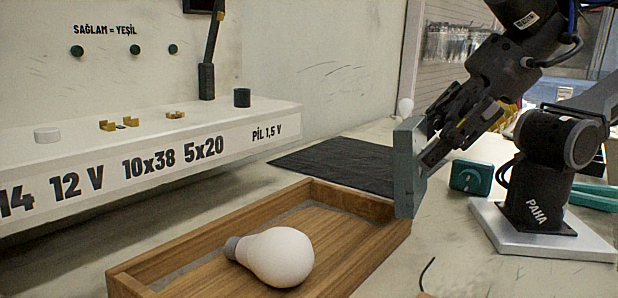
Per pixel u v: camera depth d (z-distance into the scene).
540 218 0.514
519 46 0.422
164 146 0.431
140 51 0.522
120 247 0.461
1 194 0.311
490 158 0.882
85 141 0.386
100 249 0.455
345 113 1.061
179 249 0.406
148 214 0.545
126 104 0.527
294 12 0.797
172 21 0.557
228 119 0.506
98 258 0.438
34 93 0.433
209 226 0.440
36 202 0.334
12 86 0.414
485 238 0.527
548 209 0.508
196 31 0.595
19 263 0.419
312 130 0.945
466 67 0.460
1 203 0.312
